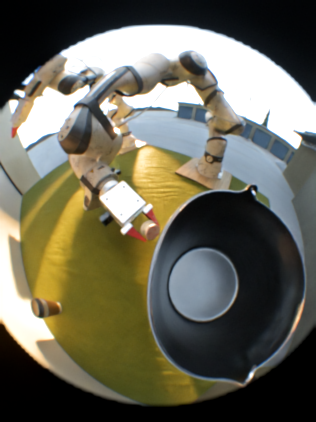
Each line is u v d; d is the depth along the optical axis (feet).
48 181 1.990
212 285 0.889
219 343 0.316
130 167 2.114
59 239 1.102
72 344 0.360
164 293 0.608
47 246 1.009
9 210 0.875
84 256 1.023
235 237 0.899
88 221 1.305
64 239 1.113
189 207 0.583
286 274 0.383
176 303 0.799
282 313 0.215
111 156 0.844
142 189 1.693
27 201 1.541
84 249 1.073
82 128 0.409
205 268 1.001
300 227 4.650
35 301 0.349
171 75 0.541
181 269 1.001
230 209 0.750
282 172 12.802
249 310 0.497
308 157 4.397
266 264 0.611
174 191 1.688
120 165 2.179
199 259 1.061
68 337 0.403
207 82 0.593
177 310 0.752
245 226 0.779
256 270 0.700
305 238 3.647
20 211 1.334
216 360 0.169
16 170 1.755
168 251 0.576
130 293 0.853
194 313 0.730
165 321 0.358
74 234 1.173
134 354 0.452
